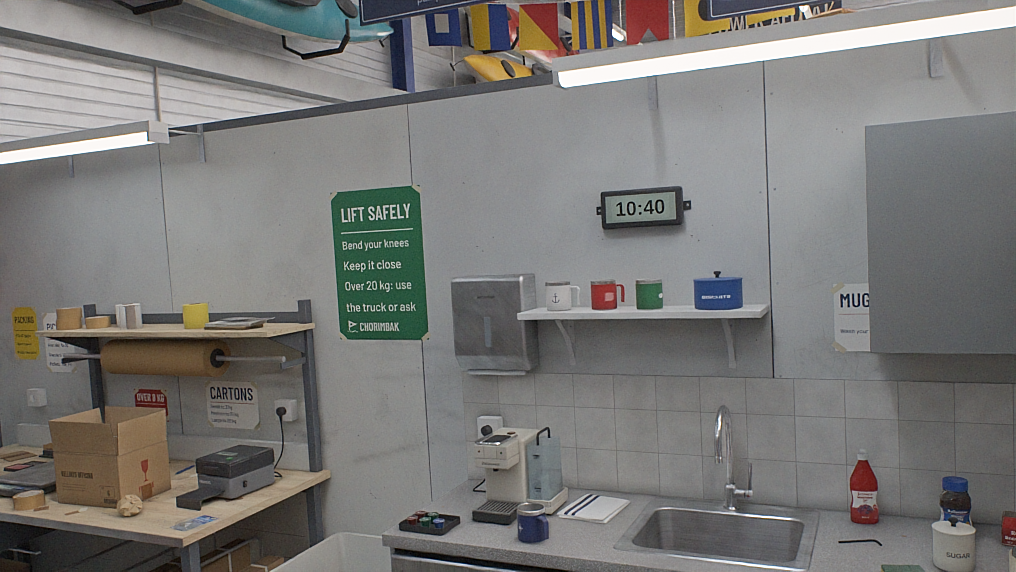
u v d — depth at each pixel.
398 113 3.155
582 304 2.906
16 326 4.212
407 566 2.579
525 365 2.903
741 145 2.631
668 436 2.804
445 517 2.691
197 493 3.059
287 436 3.525
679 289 2.755
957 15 1.974
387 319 3.254
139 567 3.986
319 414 3.442
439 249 3.131
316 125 3.321
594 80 2.385
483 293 2.920
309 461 3.408
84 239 3.949
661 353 2.800
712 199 2.684
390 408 3.288
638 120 2.764
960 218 2.127
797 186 2.570
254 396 3.578
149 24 5.347
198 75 5.706
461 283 2.954
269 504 3.087
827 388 2.574
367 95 7.303
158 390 3.822
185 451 3.711
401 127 3.155
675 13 13.726
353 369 3.348
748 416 2.685
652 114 2.743
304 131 3.349
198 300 3.673
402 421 3.269
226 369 3.447
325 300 3.378
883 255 2.211
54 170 3.996
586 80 2.392
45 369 4.152
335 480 3.436
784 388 2.629
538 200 2.942
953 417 2.433
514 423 3.048
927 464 2.473
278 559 3.369
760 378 2.658
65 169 3.963
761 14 6.568
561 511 2.686
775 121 2.581
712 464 2.748
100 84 5.002
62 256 4.026
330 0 6.188
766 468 2.675
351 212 3.283
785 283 2.611
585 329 2.909
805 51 2.140
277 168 3.423
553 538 2.491
